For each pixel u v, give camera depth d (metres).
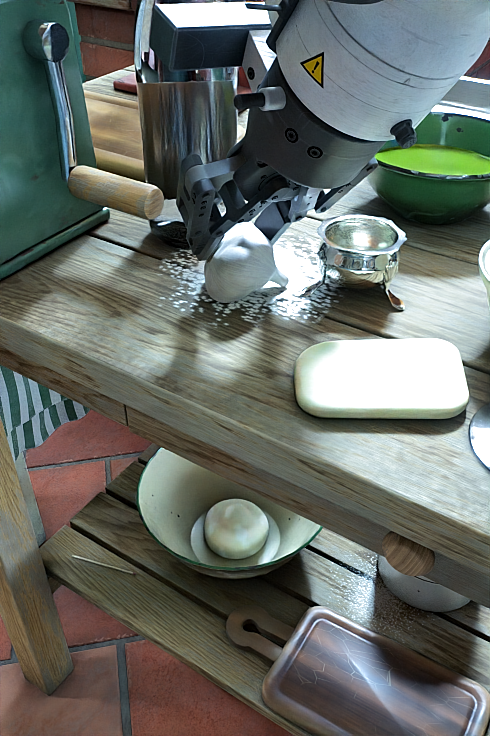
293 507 0.529
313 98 0.338
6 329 0.514
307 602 1.016
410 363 0.444
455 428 0.415
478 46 0.312
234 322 0.502
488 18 0.290
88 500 1.497
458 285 0.538
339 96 0.330
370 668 0.909
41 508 1.480
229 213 0.450
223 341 0.484
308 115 0.357
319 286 0.524
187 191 0.426
